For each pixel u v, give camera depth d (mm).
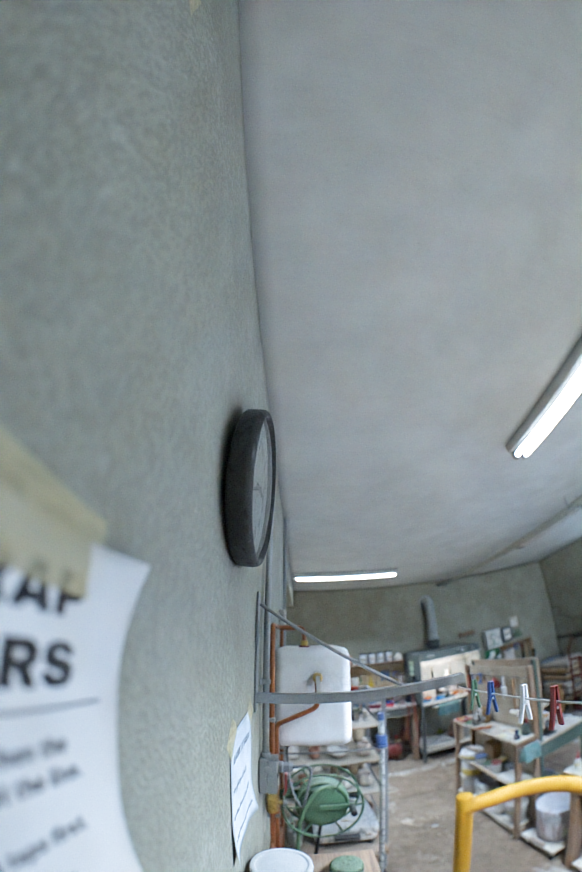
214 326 339
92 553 118
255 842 266
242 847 197
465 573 3409
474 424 1102
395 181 445
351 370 899
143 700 133
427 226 523
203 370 308
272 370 898
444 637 3635
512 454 1177
